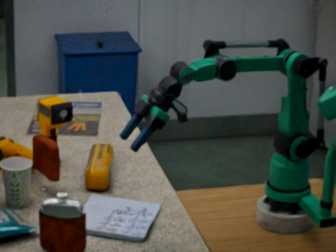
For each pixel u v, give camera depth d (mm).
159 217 2052
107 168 2178
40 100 2263
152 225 2012
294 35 4504
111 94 2903
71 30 4210
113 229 1949
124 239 1942
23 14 4123
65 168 2308
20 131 2554
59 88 4167
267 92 4583
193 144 4501
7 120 2639
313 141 2005
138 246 1913
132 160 2374
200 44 4397
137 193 2175
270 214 2038
